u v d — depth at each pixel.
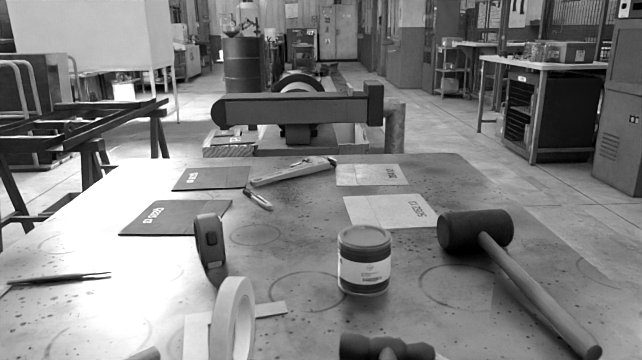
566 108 4.160
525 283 0.622
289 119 1.792
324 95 1.808
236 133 5.052
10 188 2.625
